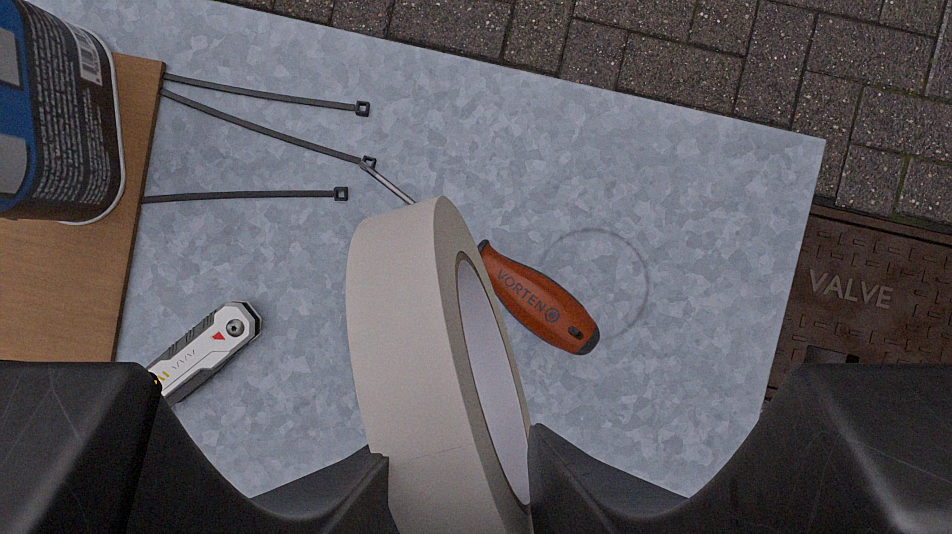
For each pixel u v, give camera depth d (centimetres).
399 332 11.2
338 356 35.1
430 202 13.7
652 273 34.6
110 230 34.9
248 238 35.1
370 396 11.0
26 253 35.0
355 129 34.9
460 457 10.7
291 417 35.2
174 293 35.3
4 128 26.5
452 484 10.8
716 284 34.5
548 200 34.7
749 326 34.5
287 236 35.1
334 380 35.1
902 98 112.6
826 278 113.6
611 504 7.8
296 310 35.1
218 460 35.4
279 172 35.0
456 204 34.8
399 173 34.8
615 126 34.5
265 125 35.0
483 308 17.2
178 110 35.1
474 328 17.4
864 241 113.3
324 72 34.9
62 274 35.0
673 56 113.5
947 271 113.0
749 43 113.4
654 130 34.4
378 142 34.9
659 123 34.4
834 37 112.6
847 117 112.8
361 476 9.3
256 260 35.1
